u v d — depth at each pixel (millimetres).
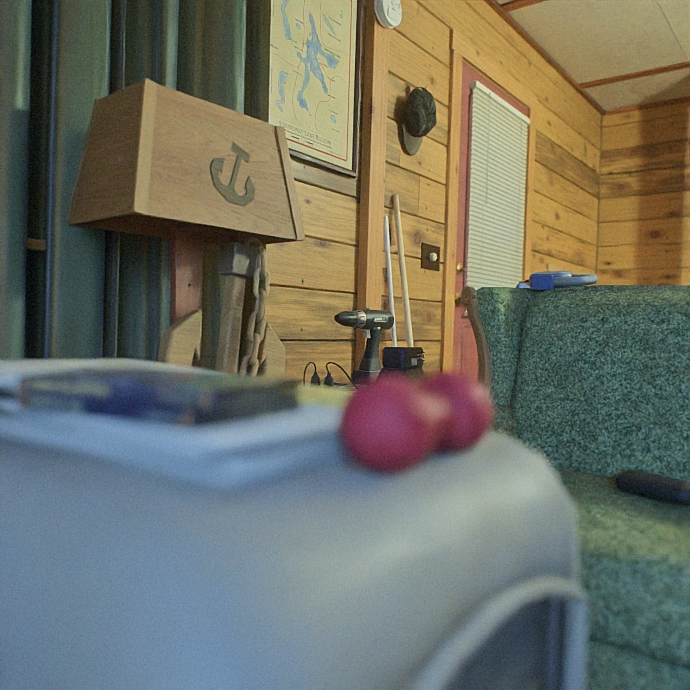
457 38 2922
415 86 2692
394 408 414
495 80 3255
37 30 1402
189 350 1331
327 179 2248
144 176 1150
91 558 325
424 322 2813
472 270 3121
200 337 1353
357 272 2408
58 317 1354
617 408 1464
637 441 1412
